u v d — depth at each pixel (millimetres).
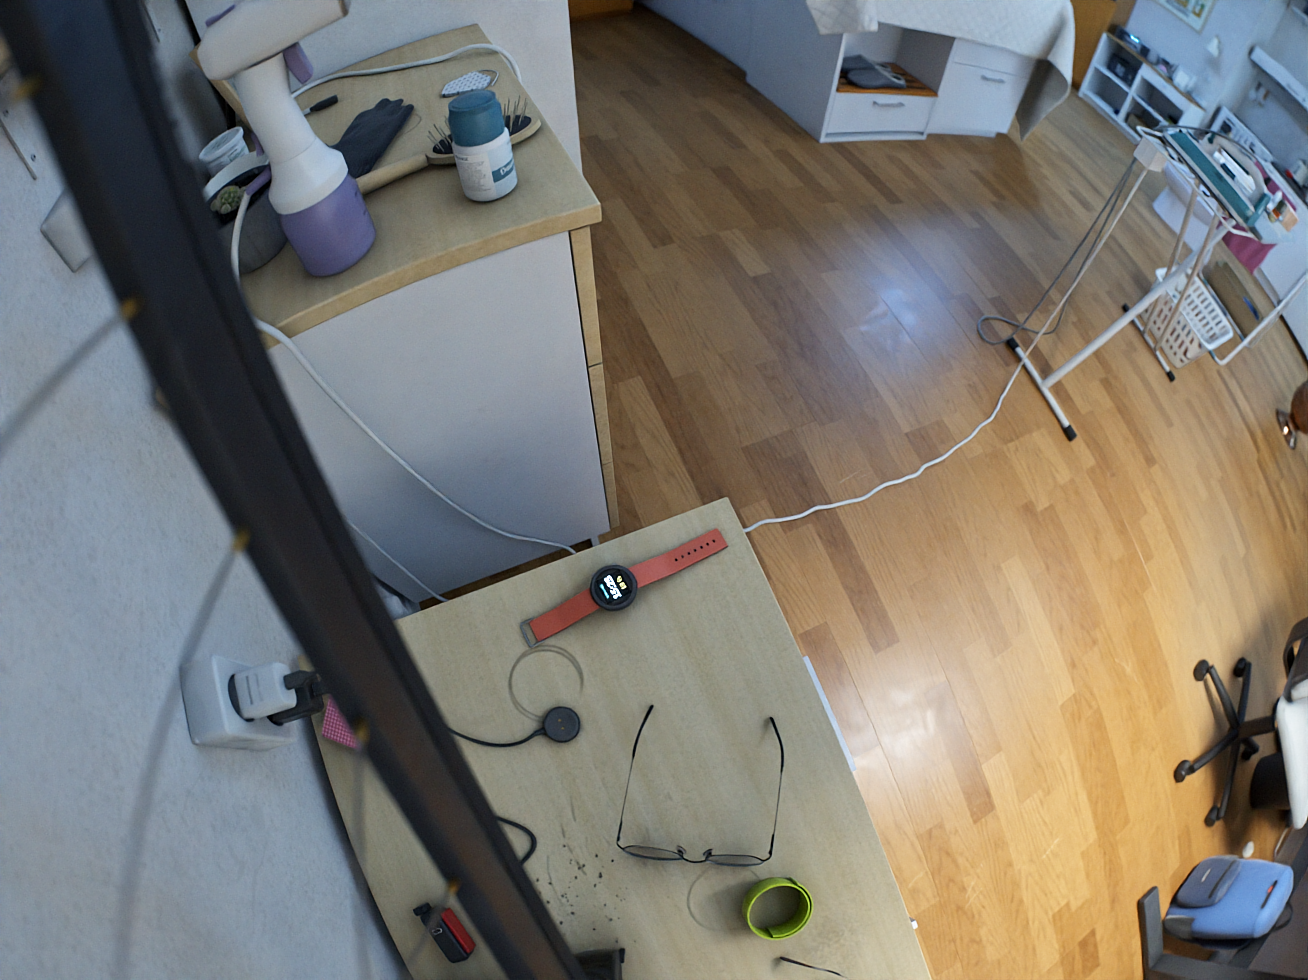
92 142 59
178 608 372
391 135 490
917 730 1043
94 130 58
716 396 1324
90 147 59
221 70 205
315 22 207
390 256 422
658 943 432
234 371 135
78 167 60
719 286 1454
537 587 561
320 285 414
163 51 342
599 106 1839
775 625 547
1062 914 833
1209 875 678
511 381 618
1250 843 734
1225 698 898
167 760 282
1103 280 1574
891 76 1569
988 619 1123
